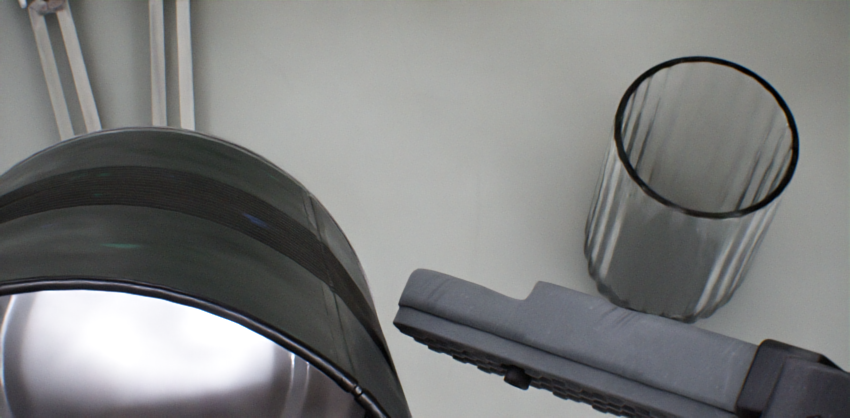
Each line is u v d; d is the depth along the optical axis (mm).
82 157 406
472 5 891
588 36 887
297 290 308
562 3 894
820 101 879
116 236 300
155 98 849
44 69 852
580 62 881
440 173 852
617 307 335
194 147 430
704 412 318
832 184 861
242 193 383
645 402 325
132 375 460
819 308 834
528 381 346
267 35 878
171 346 460
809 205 856
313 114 861
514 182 852
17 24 873
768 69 885
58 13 868
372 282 828
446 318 354
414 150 856
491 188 851
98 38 872
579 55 882
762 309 833
